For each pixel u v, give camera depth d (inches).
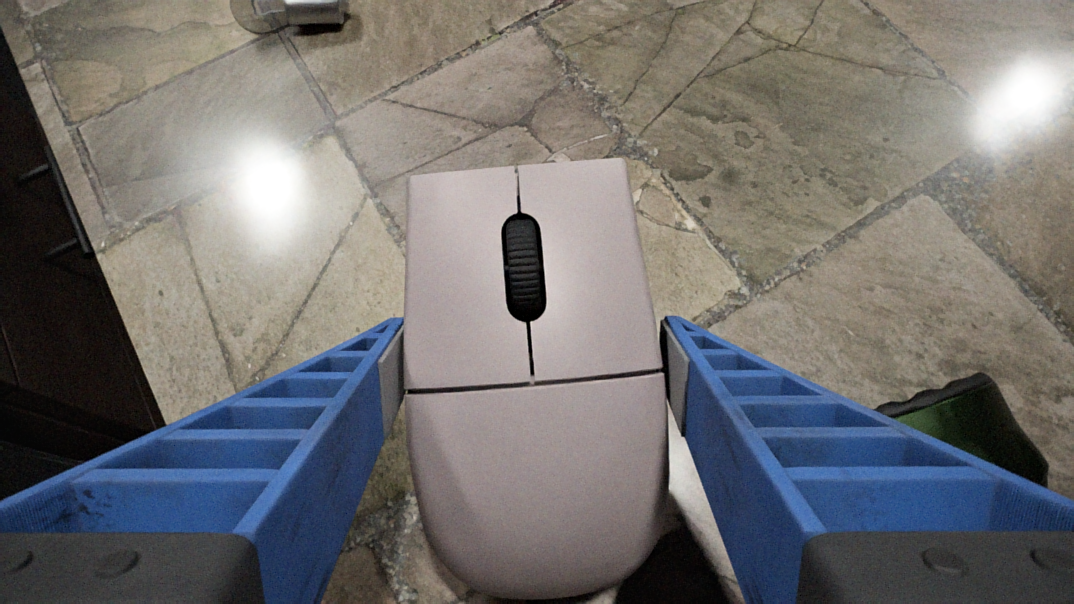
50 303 24.18
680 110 10.91
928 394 6.47
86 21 12.05
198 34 11.85
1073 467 8.71
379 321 9.78
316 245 10.26
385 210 10.44
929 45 11.20
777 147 10.59
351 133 10.98
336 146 10.90
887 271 9.78
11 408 20.36
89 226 10.53
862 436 4.34
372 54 11.55
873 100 10.85
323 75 11.42
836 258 9.88
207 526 3.96
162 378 9.59
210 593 2.99
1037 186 10.18
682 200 10.32
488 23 11.70
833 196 10.25
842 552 3.17
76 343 24.42
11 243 23.84
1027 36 11.19
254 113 11.19
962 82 10.91
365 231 10.32
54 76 11.63
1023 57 11.04
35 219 26.64
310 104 11.22
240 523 3.42
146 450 4.32
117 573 3.06
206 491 3.89
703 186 10.39
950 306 9.55
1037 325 9.41
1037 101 10.73
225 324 9.85
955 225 10.00
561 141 10.78
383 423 6.05
